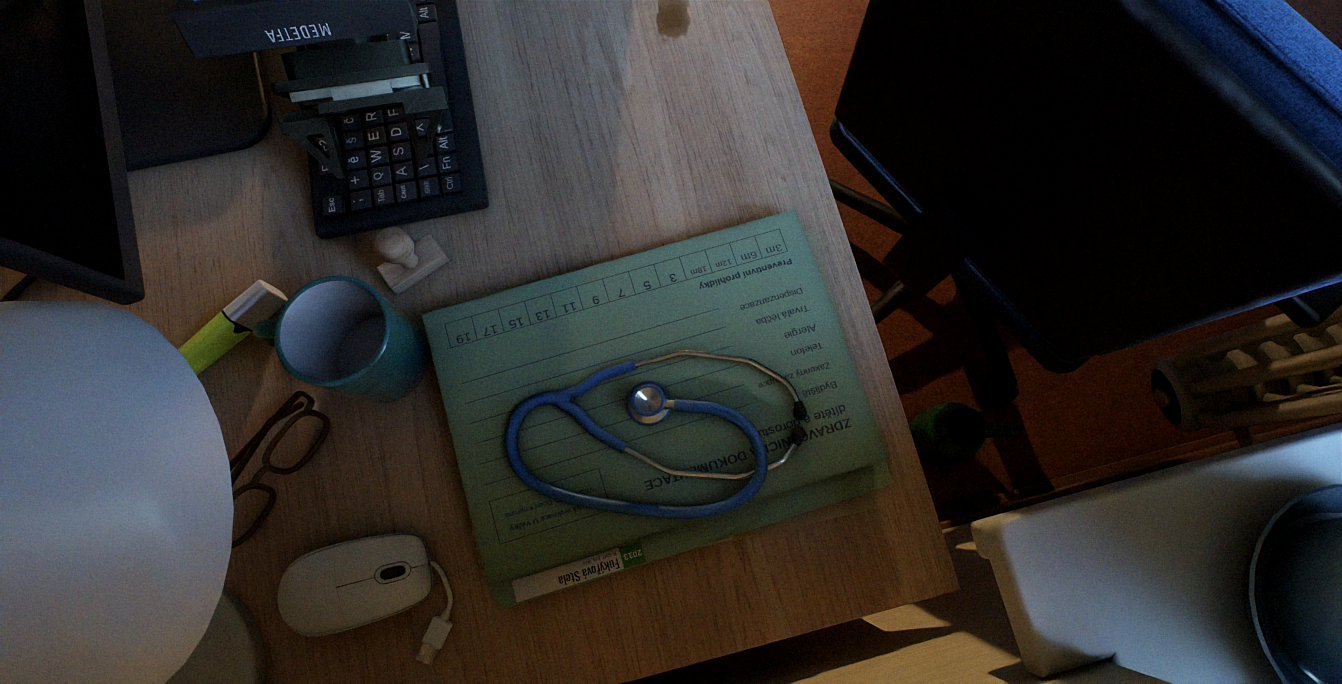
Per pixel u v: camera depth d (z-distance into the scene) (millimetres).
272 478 556
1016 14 510
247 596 536
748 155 628
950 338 1376
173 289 588
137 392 200
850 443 554
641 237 608
